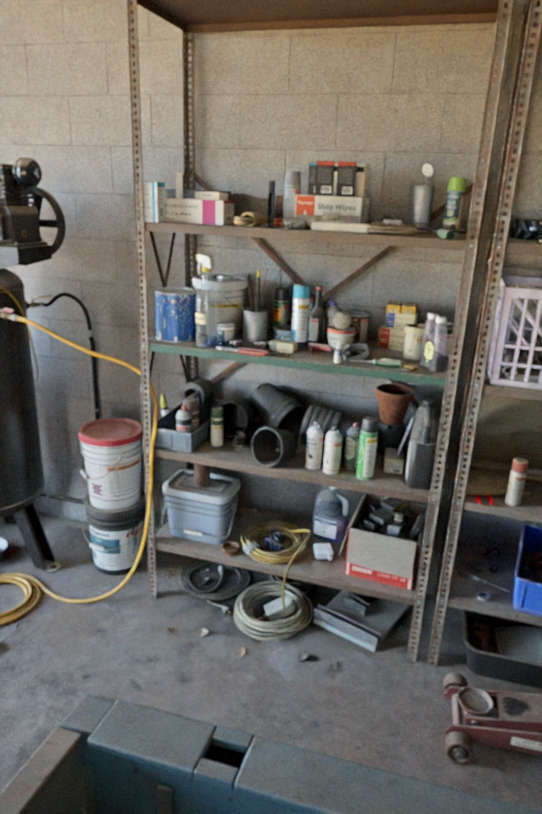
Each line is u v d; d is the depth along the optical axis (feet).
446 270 7.933
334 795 2.738
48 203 9.357
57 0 8.326
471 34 7.028
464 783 6.457
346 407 8.958
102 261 9.395
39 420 10.774
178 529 8.888
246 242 8.618
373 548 7.969
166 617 8.787
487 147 5.969
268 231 6.895
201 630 8.547
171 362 9.600
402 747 6.854
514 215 7.493
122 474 9.093
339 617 8.704
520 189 7.382
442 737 7.002
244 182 8.354
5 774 6.352
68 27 8.400
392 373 6.989
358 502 9.398
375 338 8.501
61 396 10.458
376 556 7.967
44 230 9.528
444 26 7.082
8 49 8.758
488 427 8.293
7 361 8.635
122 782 3.061
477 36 7.016
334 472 7.777
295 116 7.887
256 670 7.878
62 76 8.647
